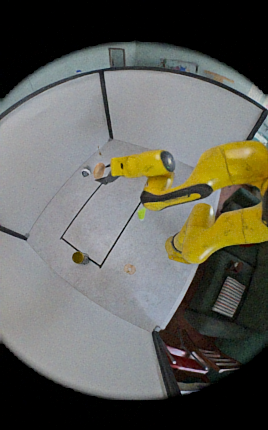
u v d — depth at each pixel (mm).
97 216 851
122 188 933
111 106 812
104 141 1122
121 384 141
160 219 840
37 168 652
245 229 259
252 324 578
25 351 105
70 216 853
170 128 803
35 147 552
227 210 1399
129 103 734
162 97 592
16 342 110
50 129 568
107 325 462
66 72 577
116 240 790
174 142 903
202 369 366
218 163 230
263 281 758
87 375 138
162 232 808
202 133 701
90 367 172
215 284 971
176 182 954
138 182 952
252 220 242
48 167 734
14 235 650
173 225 824
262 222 214
